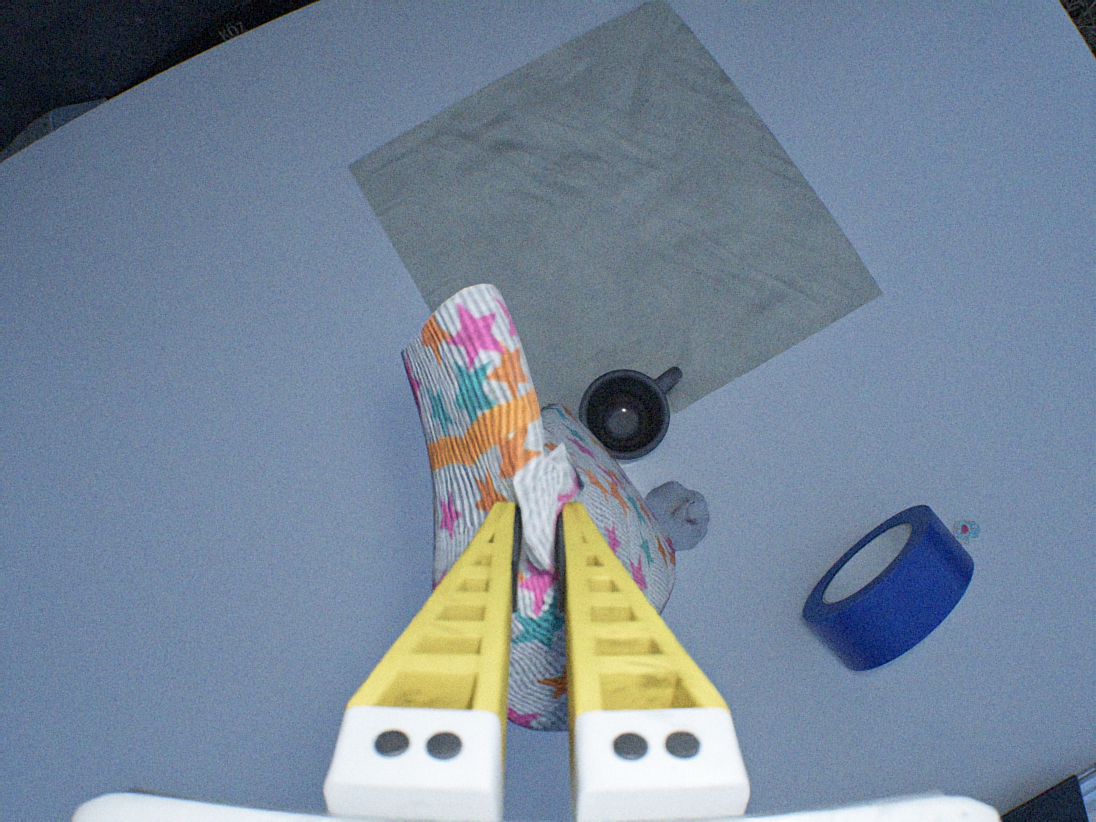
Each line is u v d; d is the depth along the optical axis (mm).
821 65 612
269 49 649
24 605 580
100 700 563
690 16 626
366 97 632
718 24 623
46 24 536
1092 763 503
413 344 171
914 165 592
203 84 648
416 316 597
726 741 82
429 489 575
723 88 612
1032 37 607
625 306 587
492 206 607
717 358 576
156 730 557
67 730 561
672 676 95
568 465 147
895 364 568
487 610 109
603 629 104
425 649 103
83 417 603
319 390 593
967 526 542
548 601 144
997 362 562
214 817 66
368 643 559
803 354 573
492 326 149
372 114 629
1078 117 591
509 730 543
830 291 579
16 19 514
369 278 605
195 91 647
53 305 623
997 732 516
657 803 77
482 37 635
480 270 599
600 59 623
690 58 618
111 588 578
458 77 629
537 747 540
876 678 531
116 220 631
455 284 598
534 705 161
